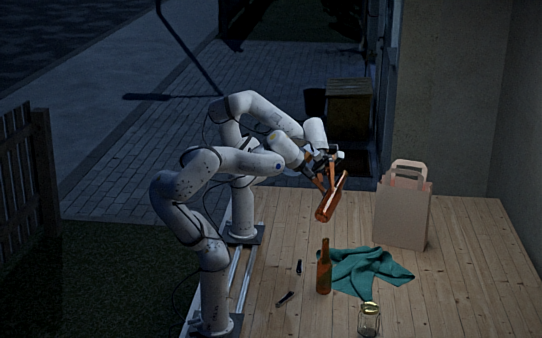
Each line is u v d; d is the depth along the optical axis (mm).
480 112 4393
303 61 9675
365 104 6429
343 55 10064
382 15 6439
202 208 5154
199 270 2190
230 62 9567
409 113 4449
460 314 2457
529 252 3509
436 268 2756
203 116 7261
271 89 8286
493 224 3130
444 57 4291
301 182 5642
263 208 3261
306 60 9754
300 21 12680
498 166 4273
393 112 4565
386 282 2653
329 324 2391
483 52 4252
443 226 3106
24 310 3879
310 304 2505
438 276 2699
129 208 5139
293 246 2914
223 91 8176
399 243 2909
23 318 3813
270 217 3171
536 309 2492
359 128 6532
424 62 4317
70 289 4095
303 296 2554
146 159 6079
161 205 2108
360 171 5829
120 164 5961
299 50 10346
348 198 3379
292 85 8466
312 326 2378
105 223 4911
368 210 3253
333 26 12241
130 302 3967
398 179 2925
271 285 2623
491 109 4377
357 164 5977
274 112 2589
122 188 5482
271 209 3252
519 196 3754
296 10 13871
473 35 4222
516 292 2597
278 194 3414
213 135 6698
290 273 2707
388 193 2842
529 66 3691
